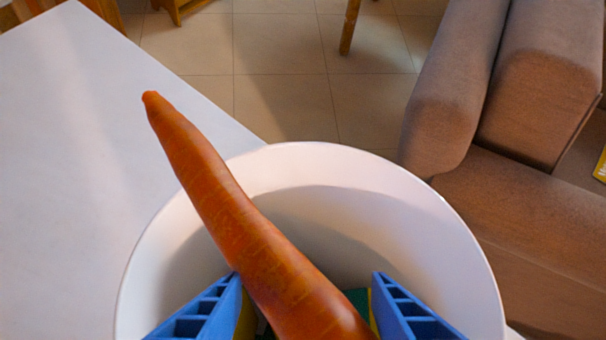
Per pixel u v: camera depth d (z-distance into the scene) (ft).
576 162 3.596
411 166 2.694
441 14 6.870
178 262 1.087
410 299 0.428
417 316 0.414
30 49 2.484
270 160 1.096
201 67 5.743
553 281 2.833
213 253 1.280
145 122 2.274
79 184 2.041
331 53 6.124
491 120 2.739
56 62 2.446
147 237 0.922
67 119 2.238
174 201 0.973
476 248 0.972
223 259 1.372
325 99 5.637
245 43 6.072
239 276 0.513
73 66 2.441
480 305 0.951
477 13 2.788
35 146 2.131
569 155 3.631
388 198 1.141
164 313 1.060
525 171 2.645
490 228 2.636
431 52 2.682
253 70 5.800
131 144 2.191
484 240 2.778
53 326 1.690
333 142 5.269
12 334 1.658
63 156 2.115
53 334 1.674
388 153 5.257
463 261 1.009
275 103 5.520
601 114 3.942
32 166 2.069
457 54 2.554
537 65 2.317
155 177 2.101
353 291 1.442
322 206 1.293
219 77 5.675
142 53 2.545
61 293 1.762
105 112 2.285
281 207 1.290
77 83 2.376
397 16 6.729
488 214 2.593
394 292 0.470
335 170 1.142
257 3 6.580
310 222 1.385
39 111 2.249
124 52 2.536
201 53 5.886
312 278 0.491
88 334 1.688
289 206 1.293
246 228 0.523
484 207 2.589
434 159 2.536
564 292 2.881
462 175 2.602
